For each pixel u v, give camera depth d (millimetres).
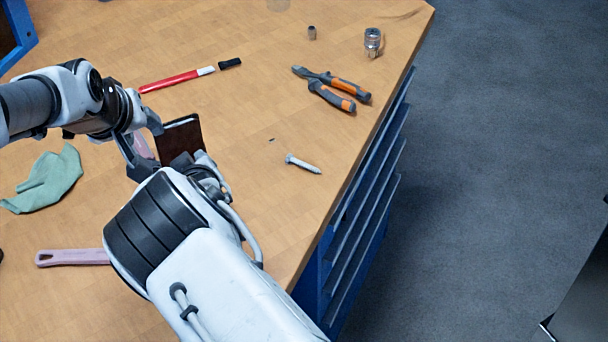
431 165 2302
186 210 452
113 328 922
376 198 1579
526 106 2502
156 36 1402
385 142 1531
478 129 2419
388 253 2054
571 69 2658
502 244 2061
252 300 416
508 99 2531
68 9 1499
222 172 1124
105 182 1116
